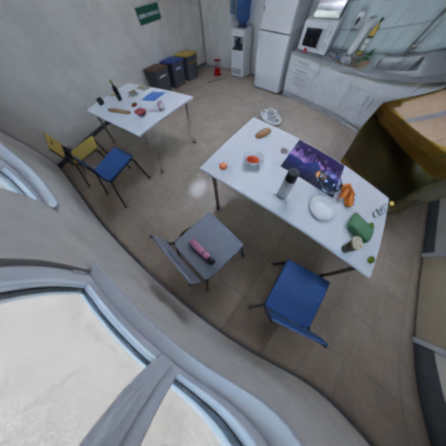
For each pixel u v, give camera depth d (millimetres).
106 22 1934
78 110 2132
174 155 2295
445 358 1205
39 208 719
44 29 1692
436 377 1196
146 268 1723
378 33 1884
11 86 1686
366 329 1391
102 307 560
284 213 1137
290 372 1258
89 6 1823
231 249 1325
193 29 2779
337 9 1759
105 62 2072
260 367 1031
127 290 875
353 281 1608
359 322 1427
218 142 2369
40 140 1971
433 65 1704
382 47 1923
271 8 1845
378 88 1844
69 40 1796
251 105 2742
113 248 1401
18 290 368
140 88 1894
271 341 1433
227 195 2032
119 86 2426
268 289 1630
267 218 1914
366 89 1915
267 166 1287
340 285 1604
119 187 2124
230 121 2555
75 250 723
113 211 1988
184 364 565
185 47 2889
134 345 508
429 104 1212
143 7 2125
